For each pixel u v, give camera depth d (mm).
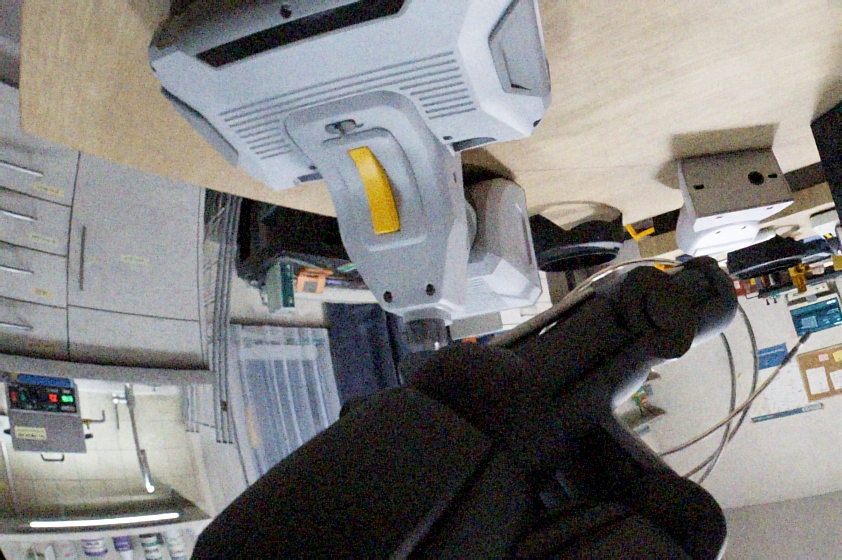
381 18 120
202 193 850
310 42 112
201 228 820
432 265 177
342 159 149
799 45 286
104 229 467
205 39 86
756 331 4072
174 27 83
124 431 444
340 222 162
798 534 2902
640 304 65
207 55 90
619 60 246
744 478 3762
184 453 650
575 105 274
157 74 81
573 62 234
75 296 323
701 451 3898
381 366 1743
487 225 261
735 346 4077
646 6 212
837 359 3867
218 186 192
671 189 483
